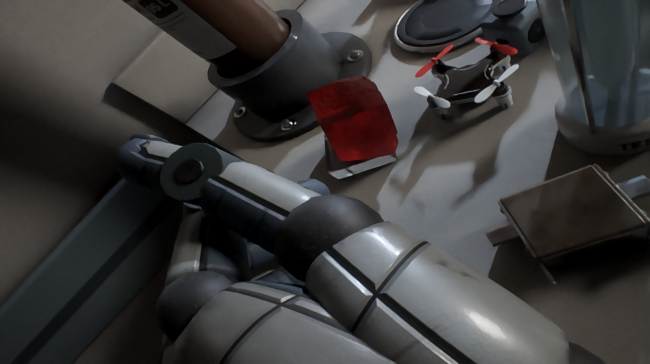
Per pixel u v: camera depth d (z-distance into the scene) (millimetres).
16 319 508
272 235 77
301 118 377
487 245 232
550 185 202
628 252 193
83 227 501
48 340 549
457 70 289
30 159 449
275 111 386
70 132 459
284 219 77
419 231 260
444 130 292
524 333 55
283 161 370
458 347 53
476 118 283
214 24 309
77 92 443
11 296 496
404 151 302
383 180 297
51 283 512
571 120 219
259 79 344
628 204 179
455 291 59
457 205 255
